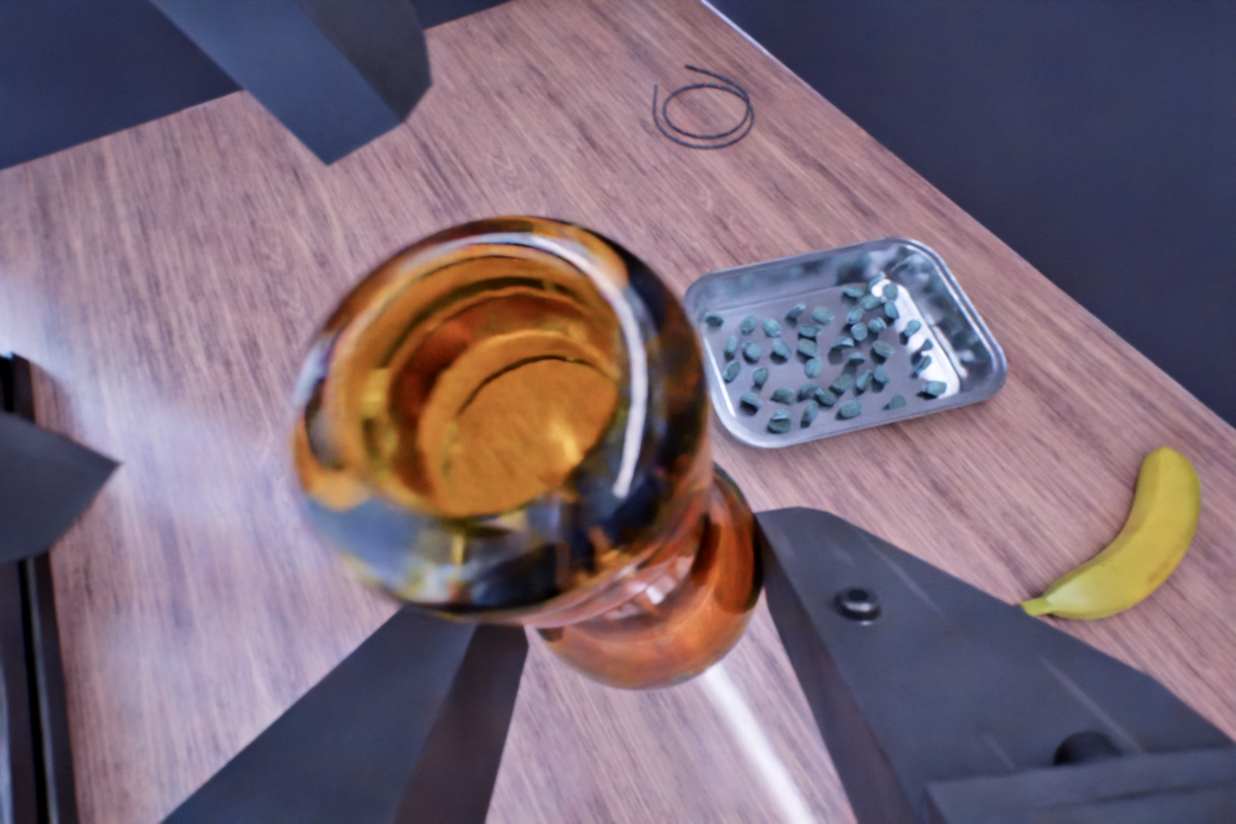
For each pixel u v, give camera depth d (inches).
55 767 12.40
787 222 20.22
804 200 20.72
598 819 12.18
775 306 18.47
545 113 23.35
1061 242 17.80
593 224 20.37
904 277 18.44
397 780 2.71
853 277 18.60
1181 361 16.43
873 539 4.01
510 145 22.47
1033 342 17.64
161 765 12.81
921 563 3.63
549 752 12.78
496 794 12.43
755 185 21.13
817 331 17.50
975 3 16.68
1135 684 2.49
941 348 17.52
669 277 19.15
